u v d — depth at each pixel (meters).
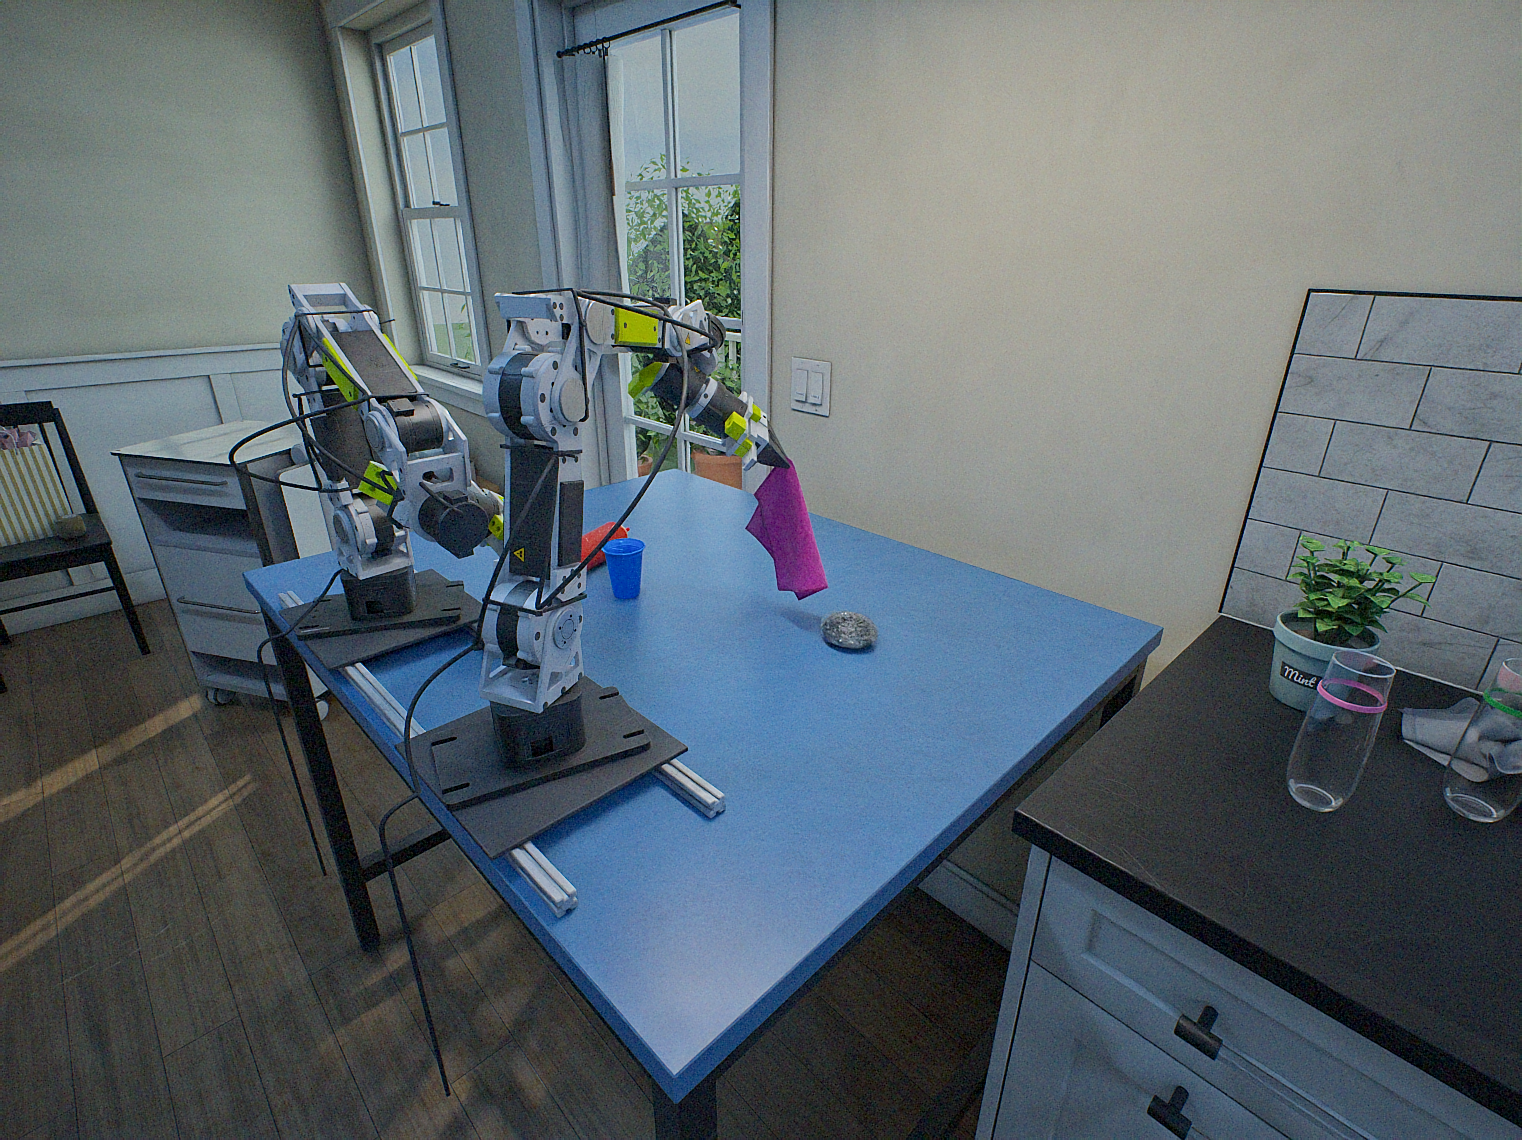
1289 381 1.005
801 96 1.456
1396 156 0.877
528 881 0.667
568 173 2.165
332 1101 1.348
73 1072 1.389
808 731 0.887
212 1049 1.432
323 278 3.288
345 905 1.744
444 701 0.936
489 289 2.612
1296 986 0.589
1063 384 1.236
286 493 2.073
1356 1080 0.604
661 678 0.992
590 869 0.689
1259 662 1.016
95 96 2.652
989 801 0.811
